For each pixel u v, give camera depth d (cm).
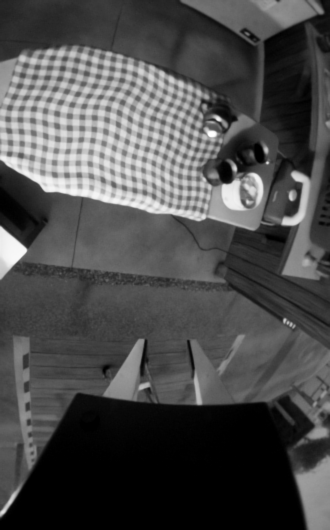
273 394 364.9
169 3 87.5
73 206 133.1
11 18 79.4
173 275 166.9
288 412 361.5
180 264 164.4
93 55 36.6
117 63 38.3
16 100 37.9
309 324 83.9
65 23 88.0
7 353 166.0
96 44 97.3
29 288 148.2
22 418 206.0
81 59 36.8
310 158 56.4
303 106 84.6
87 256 147.2
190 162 50.0
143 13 90.5
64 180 46.1
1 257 68.2
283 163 55.1
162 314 180.5
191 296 179.8
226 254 170.6
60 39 92.4
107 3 84.6
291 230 67.2
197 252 163.6
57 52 35.0
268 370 290.2
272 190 58.2
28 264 141.7
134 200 51.1
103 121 43.1
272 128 115.0
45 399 197.3
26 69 35.5
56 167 45.0
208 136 46.2
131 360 11.5
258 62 111.8
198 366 9.9
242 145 46.9
